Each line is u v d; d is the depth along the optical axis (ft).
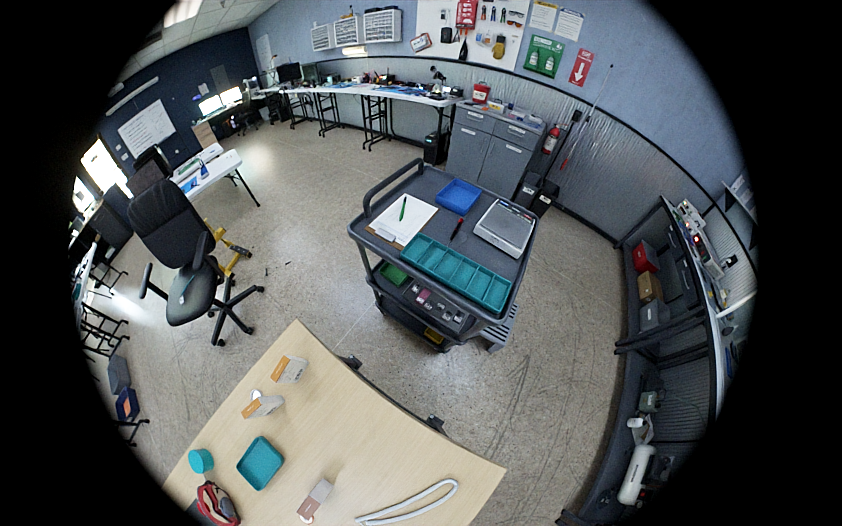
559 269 5.179
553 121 4.920
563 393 3.203
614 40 1.982
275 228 5.615
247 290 3.936
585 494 1.583
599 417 2.704
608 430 2.445
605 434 2.406
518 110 5.263
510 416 3.036
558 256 5.469
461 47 4.656
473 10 3.416
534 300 4.584
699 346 1.619
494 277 1.661
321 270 4.837
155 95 4.535
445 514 0.794
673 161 2.762
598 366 3.462
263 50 8.519
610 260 5.502
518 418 2.996
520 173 5.474
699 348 1.607
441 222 2.120
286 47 7.720
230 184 7.211
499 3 2.960
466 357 3.788
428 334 3.359
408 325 3.675
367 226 2.026
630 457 1.550
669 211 3.091
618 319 4.174
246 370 3.191
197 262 2.234
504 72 4.659
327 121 11.029
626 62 2.196
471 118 5.043
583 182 5.569
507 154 5.310
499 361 3.728
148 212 1.747
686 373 1.773
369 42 5.633
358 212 6.117
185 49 4.329
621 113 3.303
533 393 3.280
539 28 3.046
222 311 3.449
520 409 3.105
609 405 2.821
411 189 2.440
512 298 1.552
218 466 0.720
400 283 2.850
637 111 2.894
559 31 2.790
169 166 4.318
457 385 3.452
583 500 1.492
